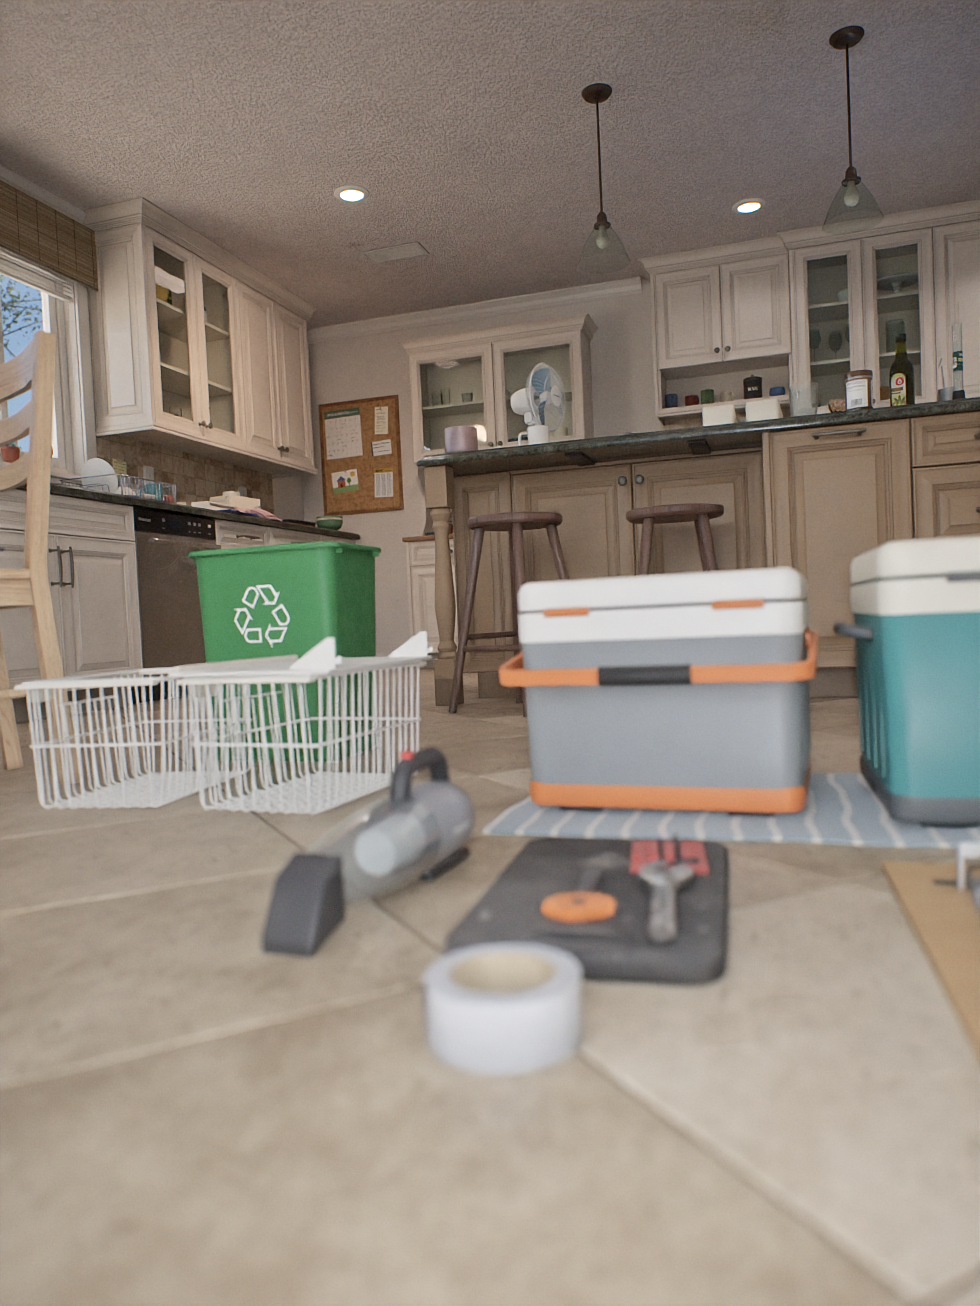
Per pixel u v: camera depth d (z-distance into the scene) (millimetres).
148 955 892
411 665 1793
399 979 803
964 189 4780
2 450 4121
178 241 4790
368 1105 596
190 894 1093
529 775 1800
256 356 5496
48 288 4389
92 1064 674
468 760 2027
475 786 1710
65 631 3591
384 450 6452
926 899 926
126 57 3366
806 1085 595
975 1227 454
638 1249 449
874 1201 477
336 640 2089
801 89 3780
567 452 3162
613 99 3790
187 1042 699
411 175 4356
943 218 4992
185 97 3636
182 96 3628
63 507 3610
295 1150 548
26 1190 521
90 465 4228
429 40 3349
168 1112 598
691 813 1382
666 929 798
